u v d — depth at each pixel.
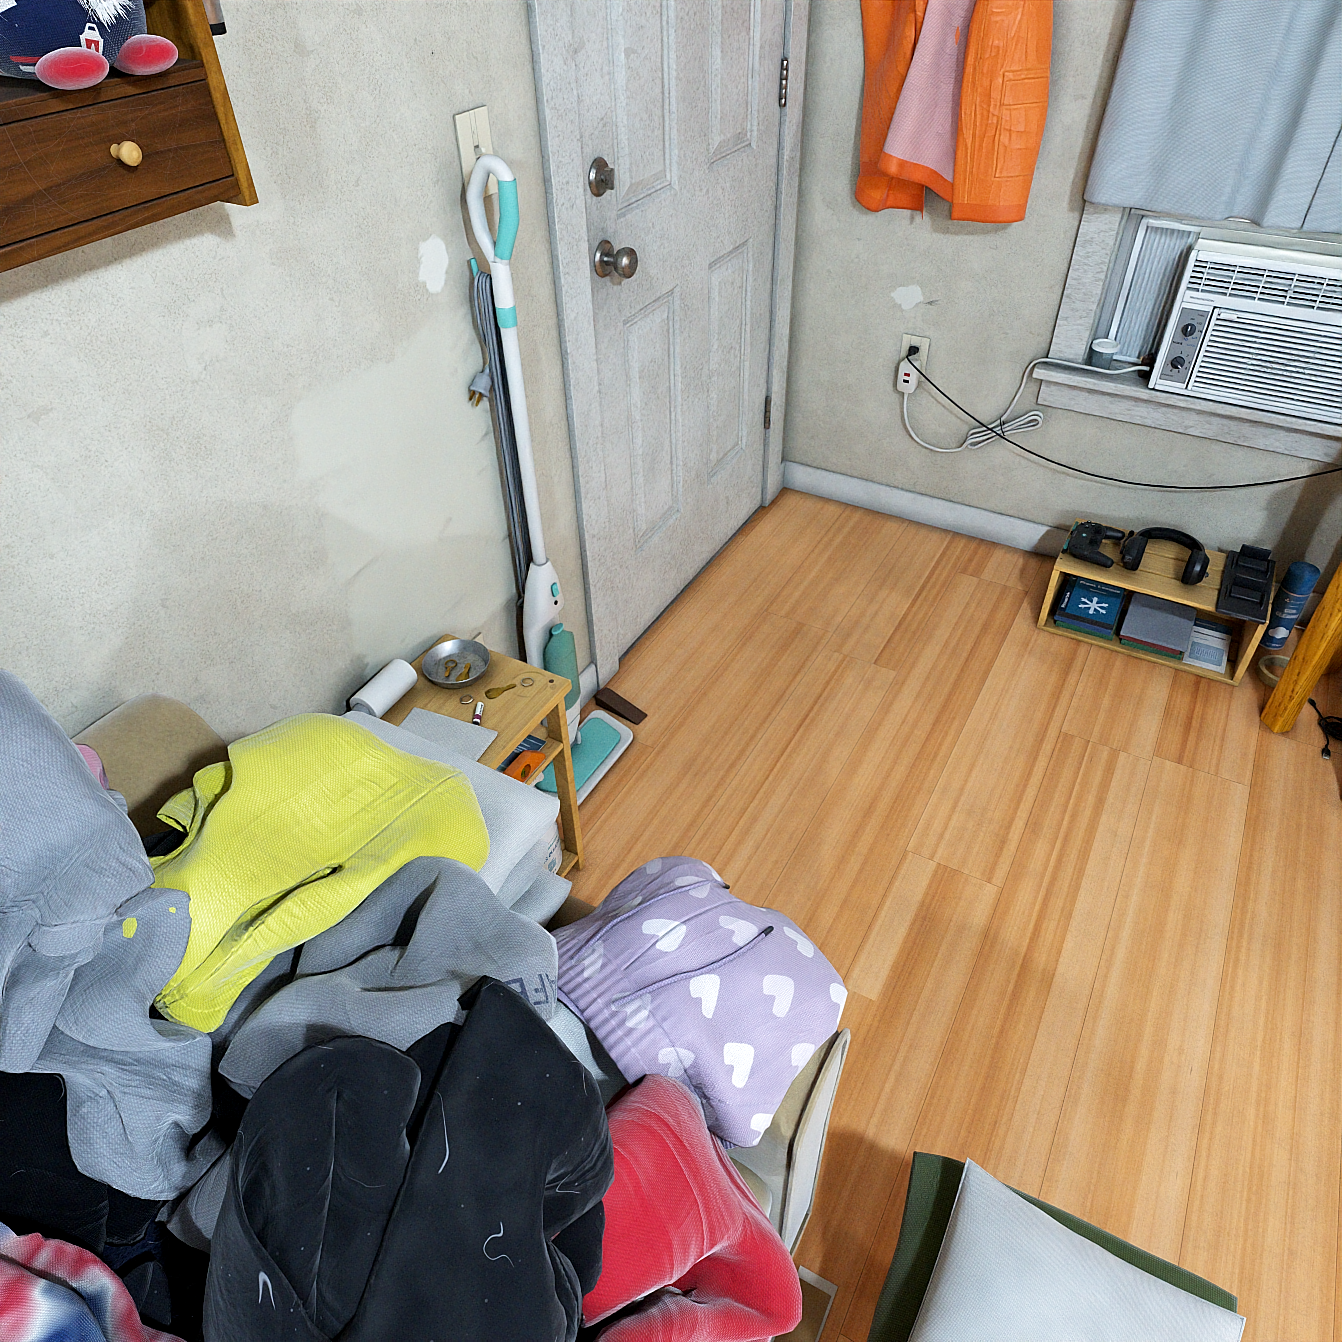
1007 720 2.160
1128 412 2.314
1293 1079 1.537
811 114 2.288
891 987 1.669
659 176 1.842
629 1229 0.704
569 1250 0.678
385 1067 0.583
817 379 2.685
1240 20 1.745
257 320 1.161
